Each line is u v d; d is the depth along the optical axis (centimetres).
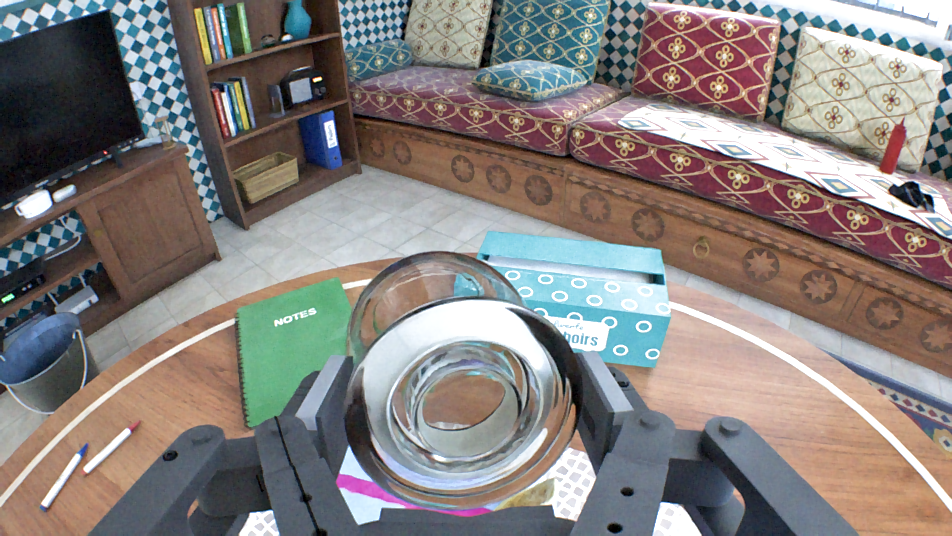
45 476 32.9
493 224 184.6
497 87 169.0
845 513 29.2
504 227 182.3
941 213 92.9
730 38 143.4
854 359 112.0
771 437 37.3
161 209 141.0
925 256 92.7
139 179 129.6
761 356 46.1
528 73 162.8
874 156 123.8
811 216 113.5
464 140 188.9
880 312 109.6
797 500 6.4
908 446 33.0
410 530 6.7
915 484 29.5
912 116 108.8
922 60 104.1
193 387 45.1
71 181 126.6
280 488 6.6
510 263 53.5
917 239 93.0
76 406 41.2
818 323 126.8
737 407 40.8
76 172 137.3
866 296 111.6
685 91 159.9
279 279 158.3
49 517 29.3
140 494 6.4
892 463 31.9
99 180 122.1
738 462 7.7
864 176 111.9
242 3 153.3
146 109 153.7
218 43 152.2
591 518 6.2
